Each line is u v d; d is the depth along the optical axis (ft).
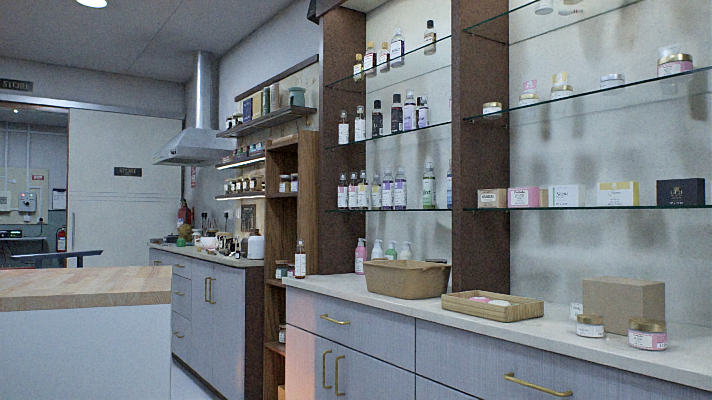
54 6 11.058
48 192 25.694
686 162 4.377
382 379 5.592
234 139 13.503
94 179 15.704
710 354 3.370
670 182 3.871
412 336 5.189
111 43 13.453
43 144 25.607
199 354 10.671
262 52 12.076
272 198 9.013
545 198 5.272
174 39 13.144
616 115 4.899
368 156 8.318
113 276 5.707
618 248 4.861
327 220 7.934
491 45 5.802
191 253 11.031
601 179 5.014
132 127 16.359
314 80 9.861
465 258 5.496
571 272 5.266
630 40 4.797
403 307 5.245
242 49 13.146
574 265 5.240
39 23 12.041
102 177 15.833
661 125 4.553
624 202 4.157
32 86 14.965
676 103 4.452
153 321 4.613
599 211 5.026
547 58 5.548
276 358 8.998
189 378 11.531
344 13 8.188
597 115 5.060
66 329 4.377
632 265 4.747
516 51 5.895
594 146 5.081
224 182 14.026
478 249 5.615
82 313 4.422
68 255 12.908
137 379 4.557
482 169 5.676
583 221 5.166
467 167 5.540
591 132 5.110
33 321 4.295
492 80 5.800
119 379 4.508
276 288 9.024
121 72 16.189
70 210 15.316
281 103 11.061
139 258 16.406
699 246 4.282
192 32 12.639
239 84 13.275
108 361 4.482
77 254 13.158
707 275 4.228
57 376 4.346
